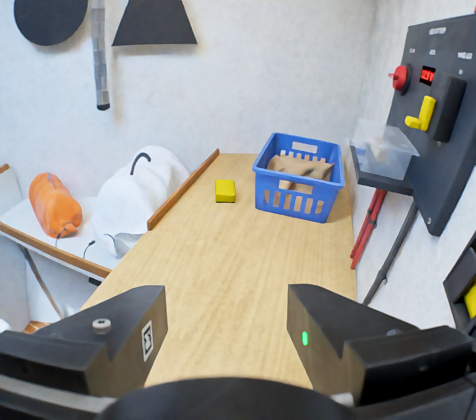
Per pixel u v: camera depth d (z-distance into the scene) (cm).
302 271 62.2
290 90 103.7
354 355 5.8
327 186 69.6
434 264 28.0
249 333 48.0
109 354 6.6
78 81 88.0
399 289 36.2
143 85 94.1
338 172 78.1
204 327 48.3
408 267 35.1
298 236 72.7
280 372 41.8
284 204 84.3
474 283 15.7
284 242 70.3
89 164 107.5
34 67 80.6
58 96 89.2
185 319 49.4
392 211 47.2
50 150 100.4
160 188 86.2
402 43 51.4
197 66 93.6
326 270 62.8
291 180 72.5
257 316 51.3
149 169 89.5
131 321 8.9
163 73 92.9
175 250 64.8
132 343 8.0
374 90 78.1
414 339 6.0
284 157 92.7
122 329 8.2
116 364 6.5
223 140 111.8
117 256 80.4
